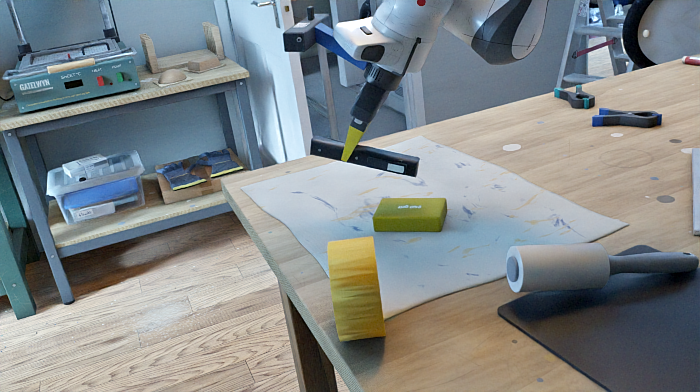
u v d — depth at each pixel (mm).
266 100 2892
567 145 1192
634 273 786
